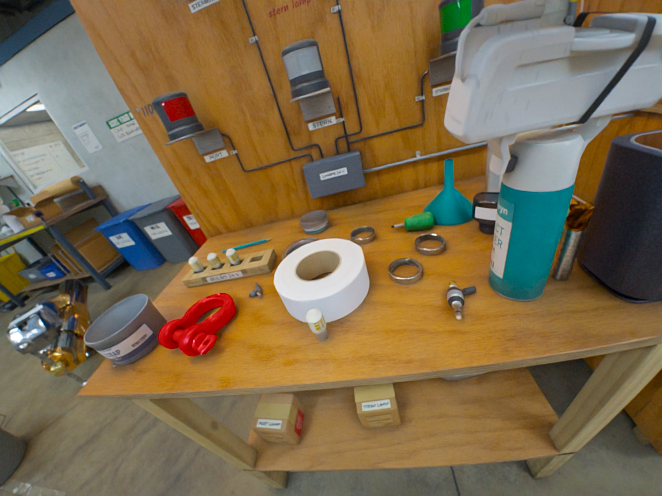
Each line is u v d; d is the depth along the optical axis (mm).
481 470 687
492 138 191
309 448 656
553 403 768
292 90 451
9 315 2716
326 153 610
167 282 2273
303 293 338
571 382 800
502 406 615
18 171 2548
